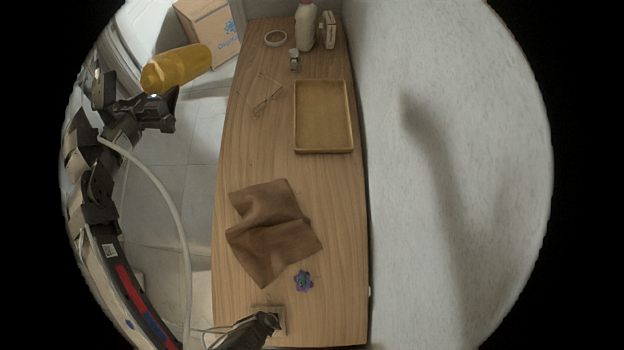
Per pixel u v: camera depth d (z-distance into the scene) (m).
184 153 1.593
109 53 0.951
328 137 0.713
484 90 0.169
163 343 0.135
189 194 1.491
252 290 0.576
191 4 1.373
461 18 0.169
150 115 0.255
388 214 0.492
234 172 0.688
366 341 0.518
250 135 0.727
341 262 0.600
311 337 0.529
